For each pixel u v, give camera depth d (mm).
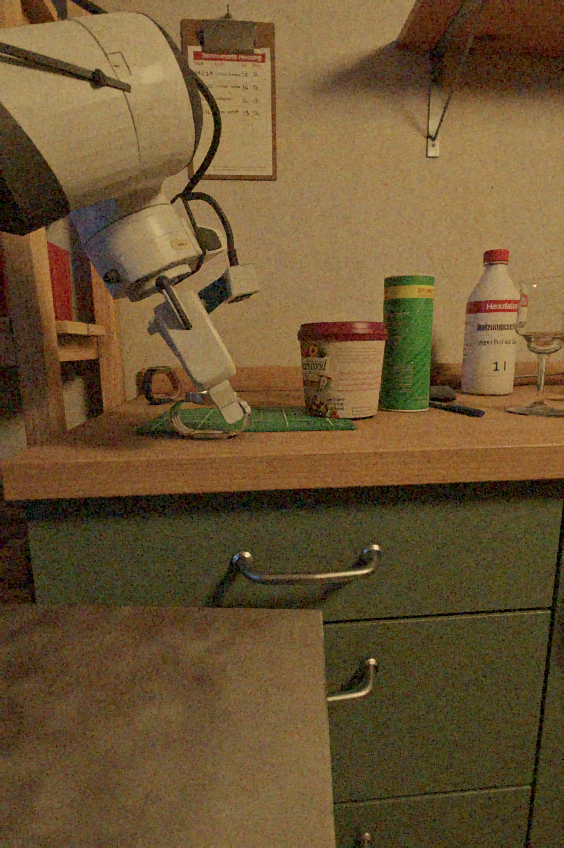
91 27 260
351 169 859
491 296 742
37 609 322
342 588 443
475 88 850
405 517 434
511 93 858
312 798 185
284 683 248
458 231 898
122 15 274
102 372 838
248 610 317
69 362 881
